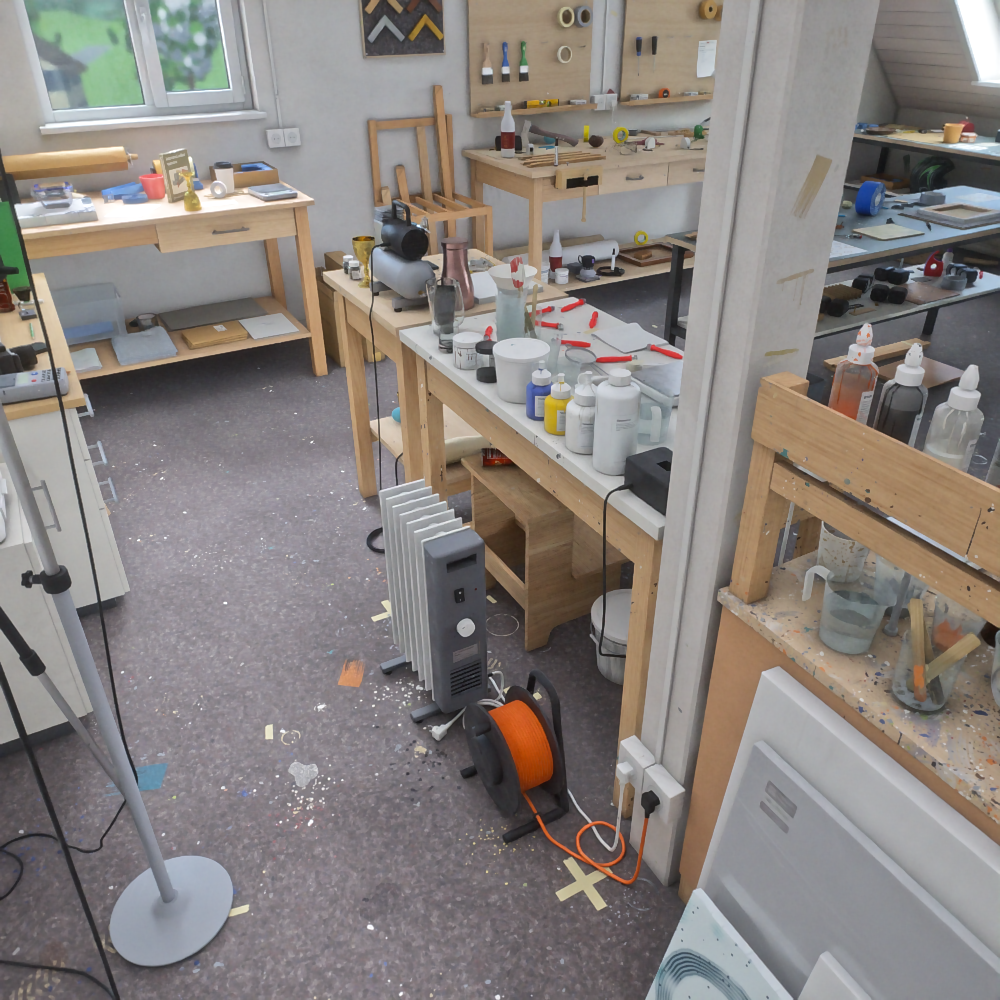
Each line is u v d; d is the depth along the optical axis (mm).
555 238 4913
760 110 1080
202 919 1801
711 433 1331
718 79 1127
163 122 4086
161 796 2099
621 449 1658
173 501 3303
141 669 2490
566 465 1766
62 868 1929
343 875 1909
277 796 2096
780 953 1345
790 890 1307
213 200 3900
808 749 1262
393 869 1921
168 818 2043
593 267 5231
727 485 1335
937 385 4202
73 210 3558
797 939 1308
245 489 3379
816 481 1194
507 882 1892
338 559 2962
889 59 6131
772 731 1322
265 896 1866
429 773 2155
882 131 5918
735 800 1389
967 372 988
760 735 1347
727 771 1548
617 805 2048
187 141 4210
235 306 4546
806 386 1201
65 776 2154
